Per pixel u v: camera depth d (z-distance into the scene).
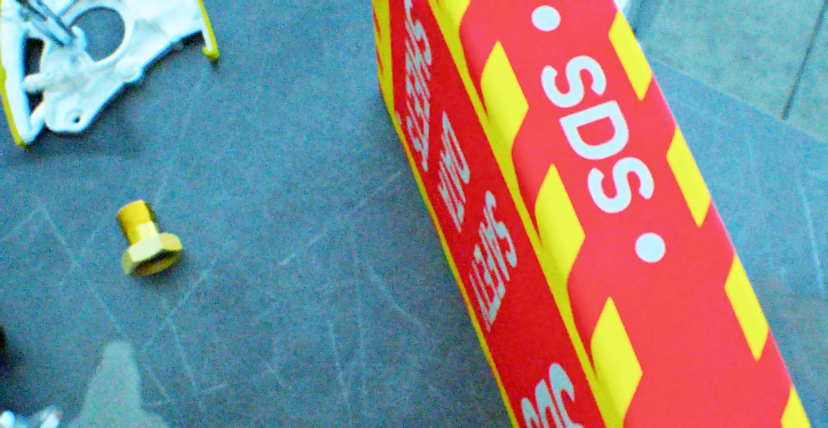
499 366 0.519
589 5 0.334
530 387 0.445
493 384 0.558
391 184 0.590
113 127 0.602
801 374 0.557
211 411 0.554
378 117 0.602
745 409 0.296
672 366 0.300
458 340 0.565
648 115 0.323
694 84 0.607
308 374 0.560
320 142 0.598
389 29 0.482
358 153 0.596
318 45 0.616
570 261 0.310
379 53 0.549
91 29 0.621
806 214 0.584
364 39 0.617
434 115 0.442
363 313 0.569
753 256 0.577
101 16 0.623
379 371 0.560
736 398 0.297
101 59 0.615
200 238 0.582
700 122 0.600
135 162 0.595
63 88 0.602
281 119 0.602
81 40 0.594
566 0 0.335
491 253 0.424
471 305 0.543
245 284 0.574
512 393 0.507
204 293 0.573
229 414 0.554
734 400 0.297
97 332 0.567
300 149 0.597
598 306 0.306
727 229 0.581
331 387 0.558
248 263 0.578
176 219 0.585
